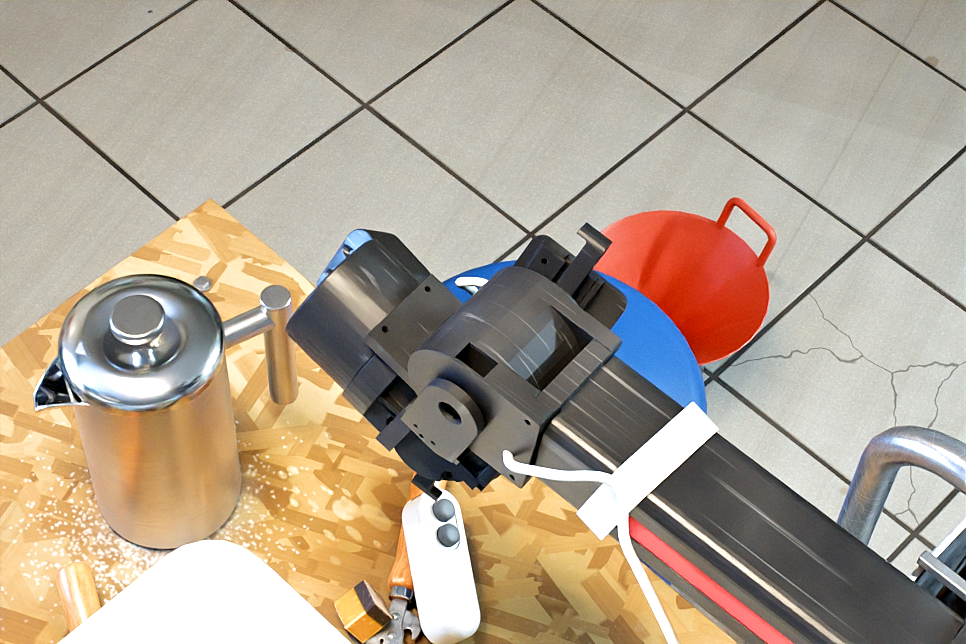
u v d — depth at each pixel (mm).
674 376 1773
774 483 799
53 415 1359
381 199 2409
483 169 2444
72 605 1239
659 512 788
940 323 2330
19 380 1375
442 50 2564
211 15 2583
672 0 2633
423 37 2574
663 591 1296
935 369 2290
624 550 789
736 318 2130
